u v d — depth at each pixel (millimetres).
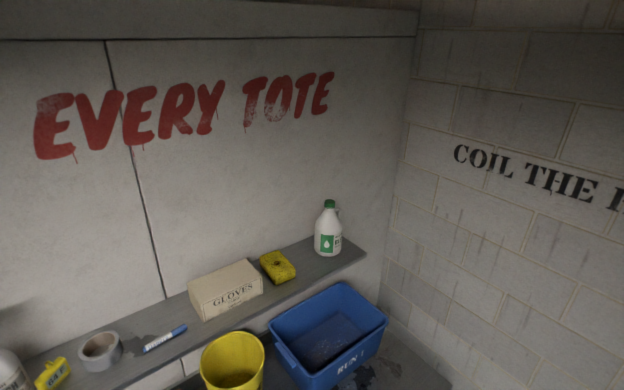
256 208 1234
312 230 1477
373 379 1408
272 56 1047
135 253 1007
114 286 1005
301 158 1280
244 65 1001
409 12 1350
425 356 1914
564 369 1303
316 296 1565
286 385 1379
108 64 793
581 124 1058
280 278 1185
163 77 876
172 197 1014
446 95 1392
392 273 1949
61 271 897
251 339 1330
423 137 1536
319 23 1108
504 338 1478
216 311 1057
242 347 1364
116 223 940
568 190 1134
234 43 958
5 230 787
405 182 1690
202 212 1098
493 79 1230
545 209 1207
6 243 797
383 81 1405
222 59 954
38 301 889
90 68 773
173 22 843
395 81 1453
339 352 1515
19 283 846
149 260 1044
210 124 1002
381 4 1527
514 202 1291
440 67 1381
